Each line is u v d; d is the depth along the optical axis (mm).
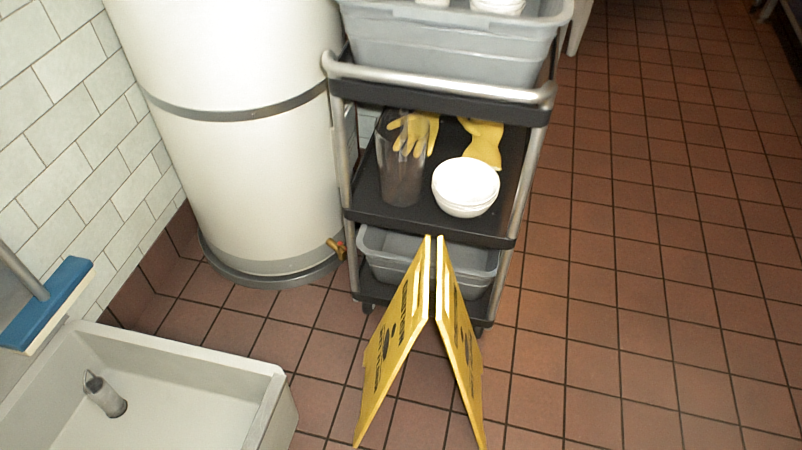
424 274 1003
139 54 1137
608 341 1582
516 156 1384
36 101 1138
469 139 1429
